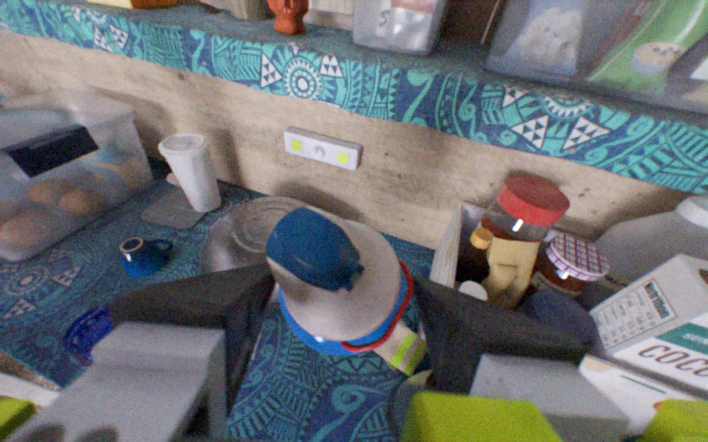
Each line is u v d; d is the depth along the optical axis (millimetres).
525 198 355
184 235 561
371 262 101
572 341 65
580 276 351
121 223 571
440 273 434
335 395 373
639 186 375
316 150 490
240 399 359
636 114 295
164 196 639
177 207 615
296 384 378
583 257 364
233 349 65
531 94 317
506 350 62
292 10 415
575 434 50
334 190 591
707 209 299
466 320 71
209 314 58
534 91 325
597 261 360
